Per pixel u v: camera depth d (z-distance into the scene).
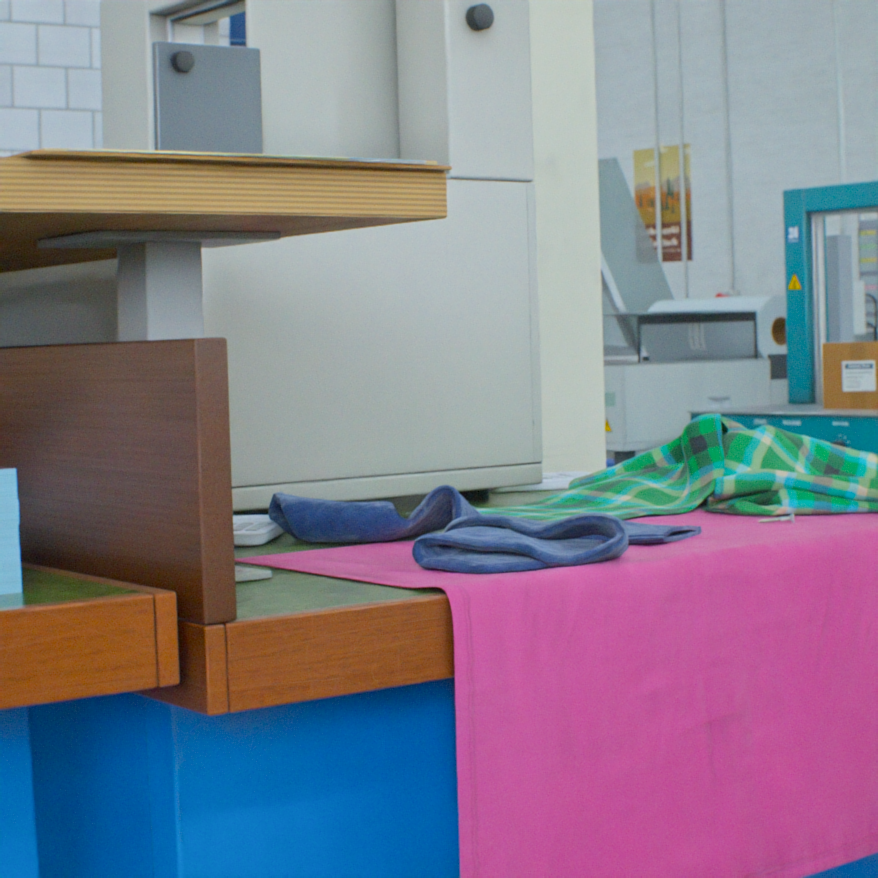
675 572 1.081
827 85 8.461
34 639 0.829
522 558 1.071
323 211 0.960
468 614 0.987
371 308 1.449
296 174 0.950
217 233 1.054
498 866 1.002
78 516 1.000
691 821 1.092
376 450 1.455
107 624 0.851
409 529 1.242
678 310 5.229
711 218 9.116
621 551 1.078
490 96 1.516
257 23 1.470
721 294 8.954
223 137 1.360
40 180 0.863
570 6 3.149
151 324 1.054
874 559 1.190
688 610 1.086
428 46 1.509
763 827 1.131
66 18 9.764
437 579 1.040
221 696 0.901
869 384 4.305
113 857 1.039
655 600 1.070
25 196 0.859
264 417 1.392
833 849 1.172
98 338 1.419
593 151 3.186
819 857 1.164
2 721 0.913
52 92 9.729
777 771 1.138
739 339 5.014
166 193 0.904
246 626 0.909
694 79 9.151
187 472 0.900
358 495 1.446
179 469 0.906
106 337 1.408
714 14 9.012
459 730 0.984
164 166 0.903
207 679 0.897
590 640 1.040
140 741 1.002
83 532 0.996
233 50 1.363
